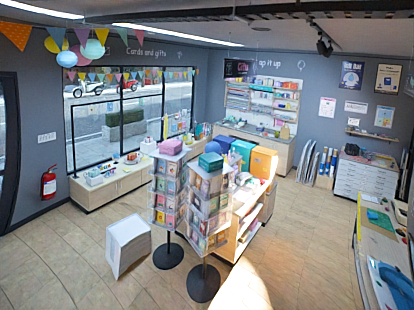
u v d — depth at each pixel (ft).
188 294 8.159
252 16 3.535
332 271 9.487
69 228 10.766
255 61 11.073
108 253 9.150
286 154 16.495
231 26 7.102
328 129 16.896
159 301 7.989
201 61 21.291
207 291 8.216
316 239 11.061
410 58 13.867
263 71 19.159
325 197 14.817
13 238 10.768
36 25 10.244
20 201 10.947
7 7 6.960
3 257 10.140
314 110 17.295
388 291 6.029
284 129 17.023
